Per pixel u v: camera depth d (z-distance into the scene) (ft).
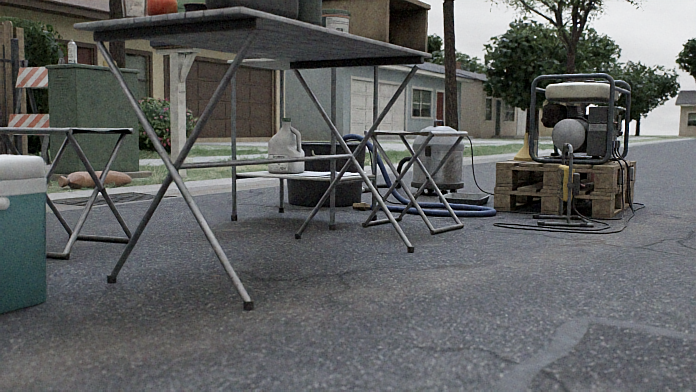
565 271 7.007
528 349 4.498
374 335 4.767
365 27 7.114
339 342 4.602
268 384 3.836
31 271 5.409
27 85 22.189
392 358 4.293
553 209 11.682
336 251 8.004
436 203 12.425
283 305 5.545
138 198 14.008
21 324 4.938
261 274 6.706
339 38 6.321
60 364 4.120
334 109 9.492
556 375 4.026
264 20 5.307
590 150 11.744
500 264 7.336
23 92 24.511
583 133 11.879
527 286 6.315
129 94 5.854
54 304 5.499
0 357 4.233
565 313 5.395
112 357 4.255
